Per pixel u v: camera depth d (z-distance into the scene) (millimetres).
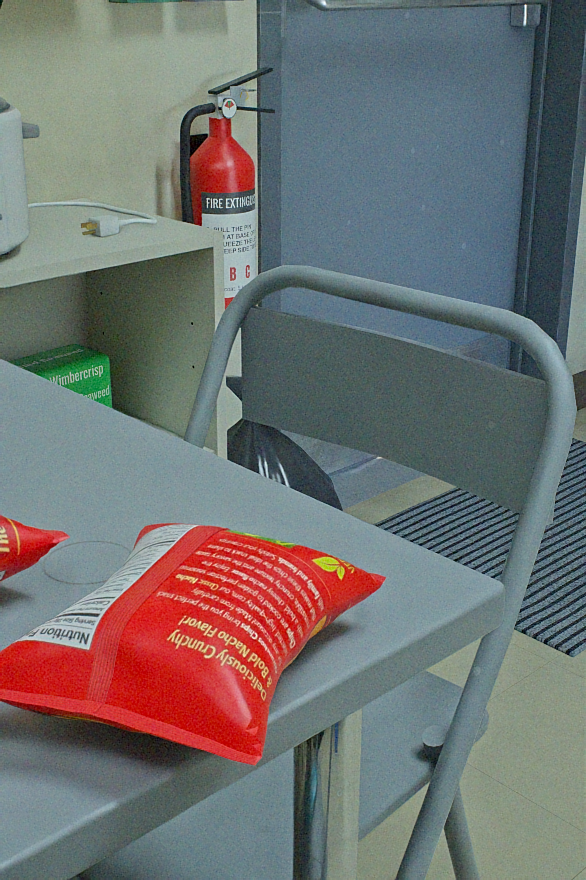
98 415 868
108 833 468
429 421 1048
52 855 450
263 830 866
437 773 919
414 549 672
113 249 1462
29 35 1648
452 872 1456
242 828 868
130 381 1789
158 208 1889
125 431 839
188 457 795
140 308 1720
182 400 1702
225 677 465
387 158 2402
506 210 2734
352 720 653
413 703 1016
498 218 2722
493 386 979
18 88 1659
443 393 1026
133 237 1526
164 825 870
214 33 1869
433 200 2541
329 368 1109
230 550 543
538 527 917
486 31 2507
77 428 844
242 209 1854
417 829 916
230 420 2135
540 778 1625
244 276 1897
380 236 2454
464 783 1614
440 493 2501
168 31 1808
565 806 1571
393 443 1087
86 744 502
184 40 1833
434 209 2552
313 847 682
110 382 1720
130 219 1563
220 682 463
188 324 1644
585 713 1767
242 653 480
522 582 920
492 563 2201
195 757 495
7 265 1381
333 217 2341
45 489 746
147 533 589
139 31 1771
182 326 1655
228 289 1891
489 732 1722
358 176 2358
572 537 2304
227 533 562
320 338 1105
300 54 2161
